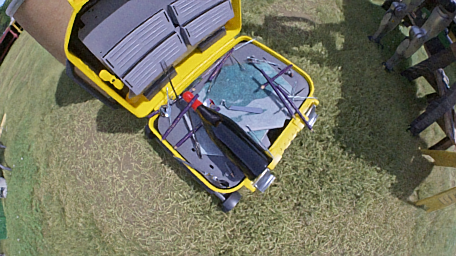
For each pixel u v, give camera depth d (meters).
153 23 0.311
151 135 0.575
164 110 0.485
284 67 0.534
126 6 0.241
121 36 0.285
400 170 0.496
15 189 0.490
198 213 0.522
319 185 0.546
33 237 0.414
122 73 0.329
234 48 0.542
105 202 0.540
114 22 0.247
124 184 0.570
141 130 0.616
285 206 0.538
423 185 0.467
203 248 0.493
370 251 0.448
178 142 0.452
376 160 0.562
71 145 0.622
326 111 0.618
